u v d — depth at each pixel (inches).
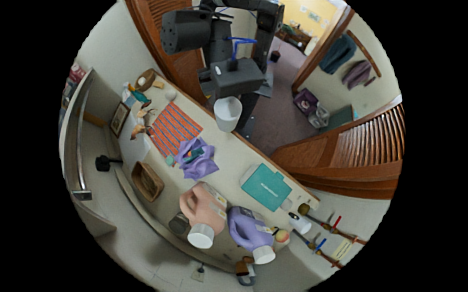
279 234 11.63
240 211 12.44
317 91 48.22
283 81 66.98
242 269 7.04
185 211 7.38
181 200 8.46
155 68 24.50
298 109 61.10
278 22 6.34
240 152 17.45
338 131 15.34
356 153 7.42
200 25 3.06
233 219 11.11
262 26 8.20
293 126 57.54
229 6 2.87
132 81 19.31
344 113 35.50
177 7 8.21
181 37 2.91
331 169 11.76
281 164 34.06
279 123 57.50
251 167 15.72
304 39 69.94
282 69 71.17
